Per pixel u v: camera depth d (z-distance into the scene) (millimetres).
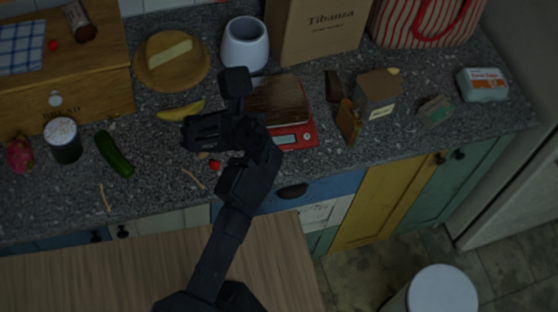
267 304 1141
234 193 735
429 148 1444
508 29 1631
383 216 1950
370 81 1378
